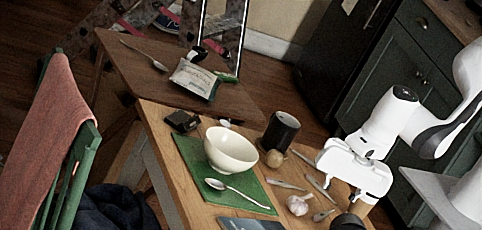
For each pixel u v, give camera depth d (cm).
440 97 463.1
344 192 300.3
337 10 546.0
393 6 507.8
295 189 287.6
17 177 252.9
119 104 373.5
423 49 479.8
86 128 233.9
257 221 261.0
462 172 451.5
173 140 278.2
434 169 453.8
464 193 326.8
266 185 281.6
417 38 485.4
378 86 503.3
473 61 278.1
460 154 445.6
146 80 320.8
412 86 480.1
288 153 304.6
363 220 291.1
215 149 268.4
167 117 284.9
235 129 301.5
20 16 481.1
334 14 547.5
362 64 521.1
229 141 281.4
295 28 582.5
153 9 457.7
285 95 549.4
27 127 258.8
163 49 346.4
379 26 512.1
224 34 445.7
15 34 463.8
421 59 479.3
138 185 385.7
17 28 469.6
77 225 262.0
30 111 258.7
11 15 477.7
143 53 332.6
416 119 271.0
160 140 274.9
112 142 374.7
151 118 282.9
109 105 378.4
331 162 273.3
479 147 446.5
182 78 325.4
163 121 284.7
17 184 251.0
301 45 589.7
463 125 274.2
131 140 370.5
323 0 577.9
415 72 475.4
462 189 327.8
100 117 382.0
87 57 478.0
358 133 269.8
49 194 249.9
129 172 292.4
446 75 461.9
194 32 407.1
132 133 368.6
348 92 521.6
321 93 540.1
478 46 280.2
